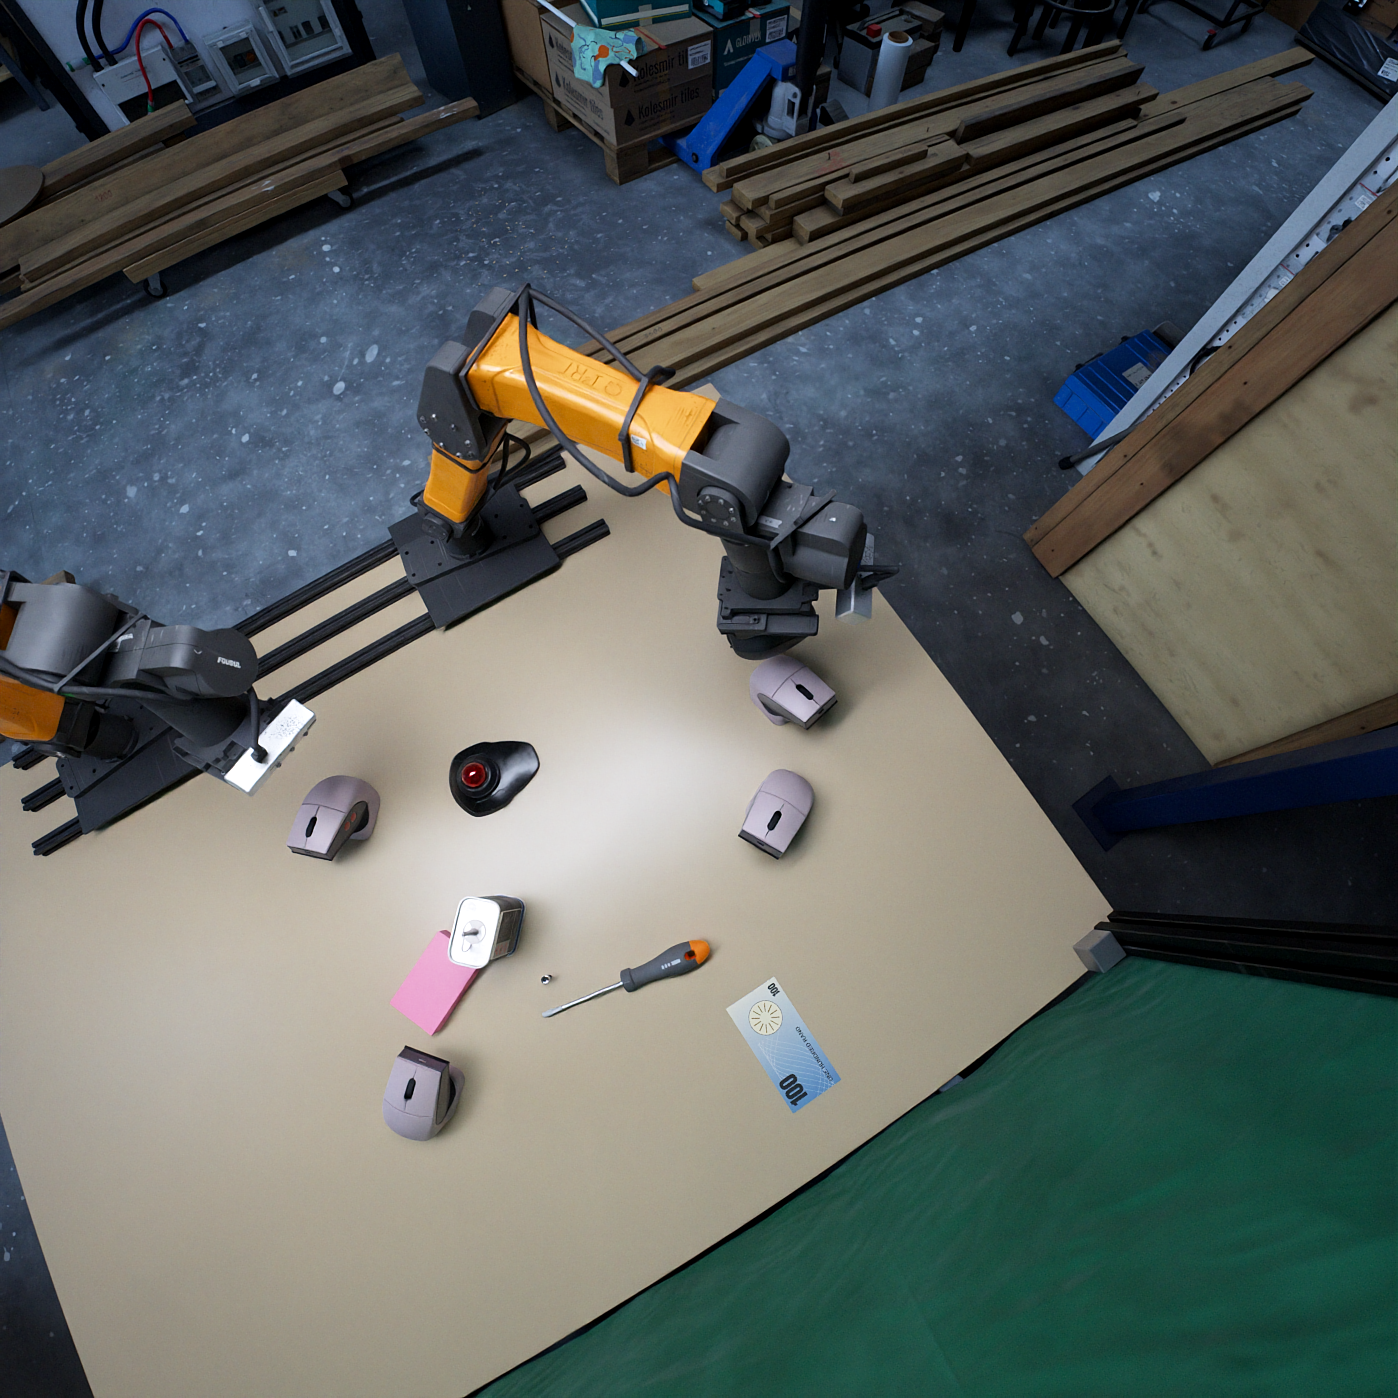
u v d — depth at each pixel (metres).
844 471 1.818
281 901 0.734
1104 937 0.695
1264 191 2.322
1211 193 2.300
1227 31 2.764
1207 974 0.568
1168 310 2.068
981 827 0.770
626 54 1.831
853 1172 0.627
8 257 1.820
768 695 0.748
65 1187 0.625
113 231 1.872
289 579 1.704
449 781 0.776
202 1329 0.587
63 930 0.715
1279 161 2.399
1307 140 2.466
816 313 1.965
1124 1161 0.427
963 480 1.816
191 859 0.747
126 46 1.937
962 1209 0.478
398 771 0.786
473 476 0.602
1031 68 2.176
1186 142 2.292
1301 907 1.447
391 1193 0.639
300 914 0.730
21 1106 0.650
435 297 2.037
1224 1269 0.307
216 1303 0.596
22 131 2.458
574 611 0.854
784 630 0.596
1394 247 0.893
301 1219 0.627
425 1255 0.620
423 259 2.099
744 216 2.008
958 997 0.710
